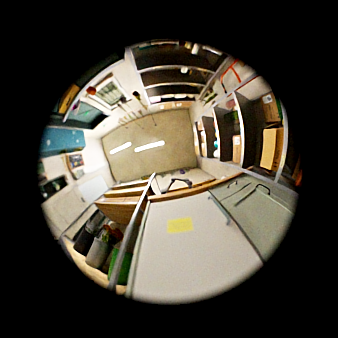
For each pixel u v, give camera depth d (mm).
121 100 466
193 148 2359
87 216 606
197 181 1606
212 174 1623
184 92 657
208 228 185
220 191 386
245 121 243
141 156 2376
